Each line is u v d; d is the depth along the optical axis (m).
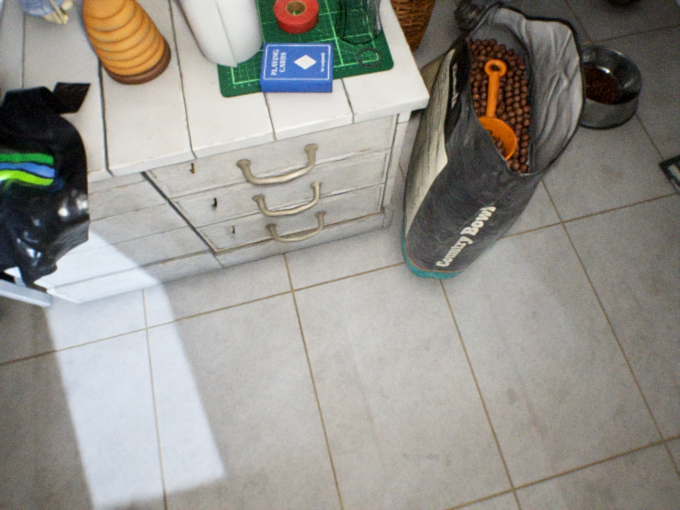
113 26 0.486
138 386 0.862
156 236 0.740
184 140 0.526
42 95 0.498
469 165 0.491
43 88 0.485
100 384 0.864
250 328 0.902
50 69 0.568
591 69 1.116
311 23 0.574
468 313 0.910
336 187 0.746
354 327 0.901
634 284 0.930
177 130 0.531
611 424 0.831
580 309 0.911
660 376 0.861
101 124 0.536
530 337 0.891
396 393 0.855
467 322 0.903
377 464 0.810
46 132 0.519
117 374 0.870
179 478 0.803
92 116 0.540
